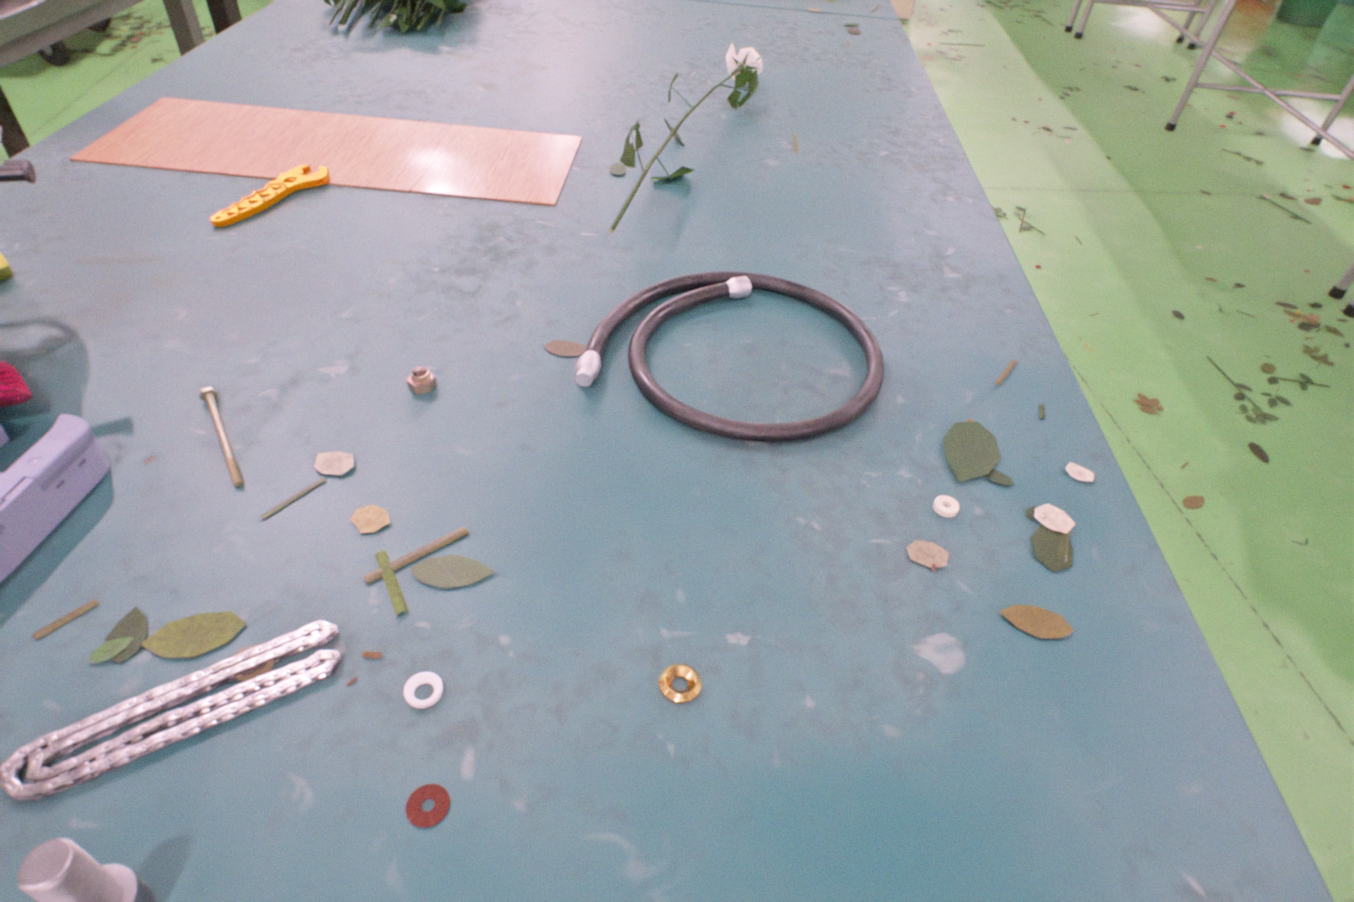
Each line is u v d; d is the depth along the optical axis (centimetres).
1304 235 274.2
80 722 40.4
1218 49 442.2
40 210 78.3
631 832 38.9
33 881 29.8
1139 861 39.5
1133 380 204.0
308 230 79.0
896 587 51.1
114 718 40.7
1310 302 240.1
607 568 50.6
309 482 54.3
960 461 60.0
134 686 42.6
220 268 72.9
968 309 76.5
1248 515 170.3
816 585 50.8
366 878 36.6
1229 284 244.9
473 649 45.7
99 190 82.0
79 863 30.8
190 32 158.8
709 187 92.3
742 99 110.5
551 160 94.2
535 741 41.9
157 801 38.4
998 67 391.1
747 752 42.3
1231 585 155.5
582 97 110.5
